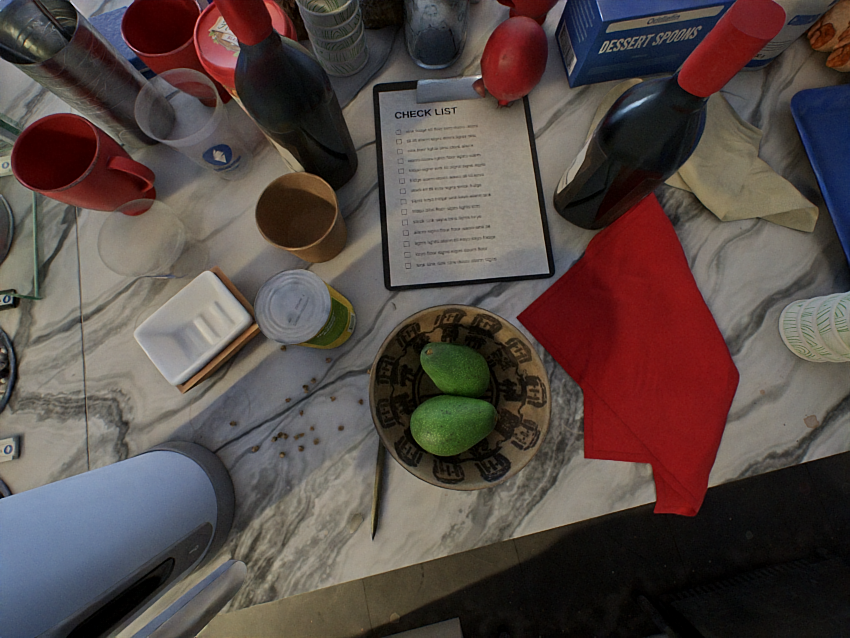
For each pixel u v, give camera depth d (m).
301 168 0.360
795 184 0.416
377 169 0.427
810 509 1.168
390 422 0.309
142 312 0.402
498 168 0.423
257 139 0.442
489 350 0.343
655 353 0.380
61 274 0.412
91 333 0.398
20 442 0.377
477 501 0.357
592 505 0.355
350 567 0.348
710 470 0.350
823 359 0.368
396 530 0.354
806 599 0.936
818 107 0.429
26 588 0.186
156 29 0.397
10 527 0.200
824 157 0.420
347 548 0.351
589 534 1.166
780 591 0.979
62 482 0.256
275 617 1.137
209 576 0.256
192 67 0.377
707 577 1.136
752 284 0.395
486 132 0.432
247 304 0.364
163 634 0.203
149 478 0.293
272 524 0.357
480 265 0.400
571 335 0.386
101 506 0.244
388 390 0.320
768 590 0.991
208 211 0.424
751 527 1.161
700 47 0.219
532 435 0.294
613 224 0.408
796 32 0.396
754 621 0.910
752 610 0.942
